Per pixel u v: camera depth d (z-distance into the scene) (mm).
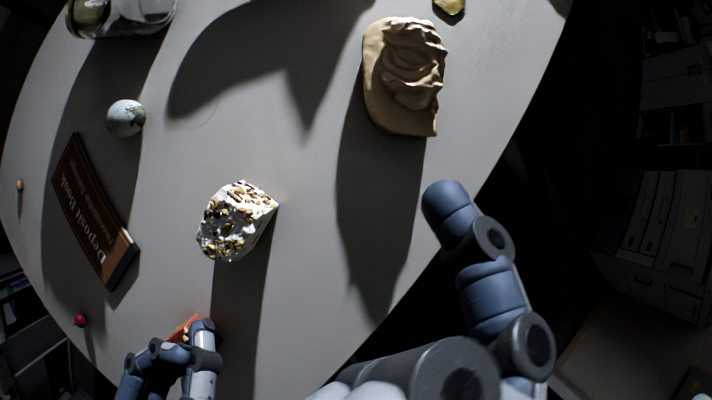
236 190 188
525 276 1118
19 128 152
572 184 1108
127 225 209
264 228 224
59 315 197
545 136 1057
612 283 1062
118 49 183
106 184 201
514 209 1069
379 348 774
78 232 192
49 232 187
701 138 583
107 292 210
